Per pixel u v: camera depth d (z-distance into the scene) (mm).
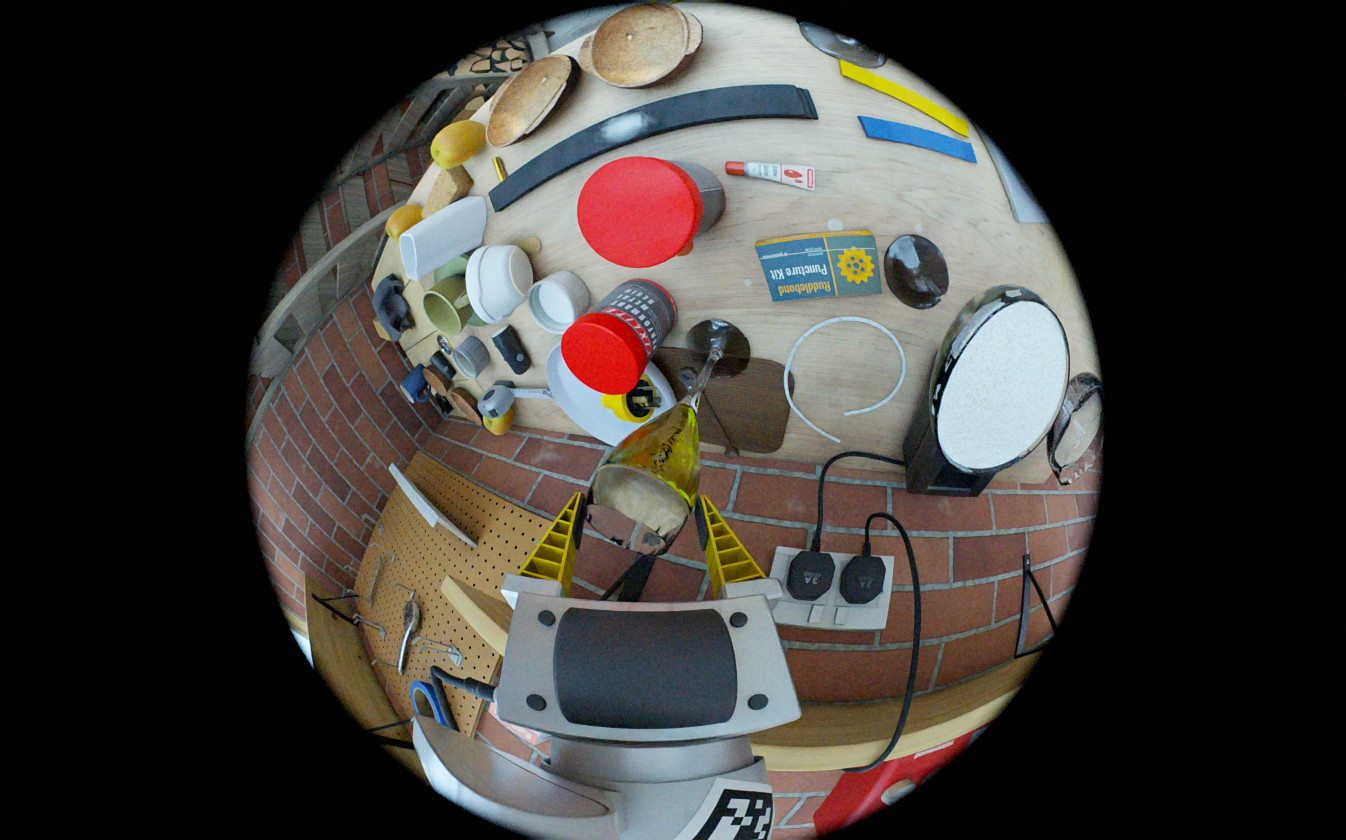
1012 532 167
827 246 161
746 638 76
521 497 476
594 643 57
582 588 340
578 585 344
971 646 110
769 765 63
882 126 59
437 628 279
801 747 67
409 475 610
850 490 341
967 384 70
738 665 67
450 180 155
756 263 215
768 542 330
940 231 107
